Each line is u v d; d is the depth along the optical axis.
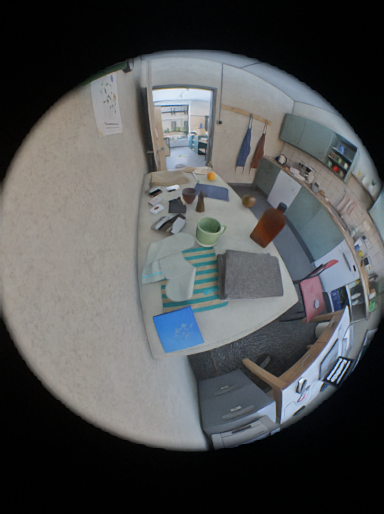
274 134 1.104
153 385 0.144
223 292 0.317
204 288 0.353
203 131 3.030
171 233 0.455
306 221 1.238
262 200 2.100
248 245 0.442
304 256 1.393
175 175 0.734
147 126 0.922
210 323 0.300
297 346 0.698
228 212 0.540
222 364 0.757
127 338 0.179
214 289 0.347
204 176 0.754
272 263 0.349
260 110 0.689
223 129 1.155
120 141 0.268
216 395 0.370
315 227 1.081
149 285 0.358
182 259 0.399
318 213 0.960
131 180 0.447
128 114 0.265
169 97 1.941
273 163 1.437
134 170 0.502
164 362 0.292
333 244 0.779
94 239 0.171
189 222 0.500
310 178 1.033
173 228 0.453
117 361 0.109
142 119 0.666
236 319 0.302
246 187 2.347
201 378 0.671
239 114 0.860
